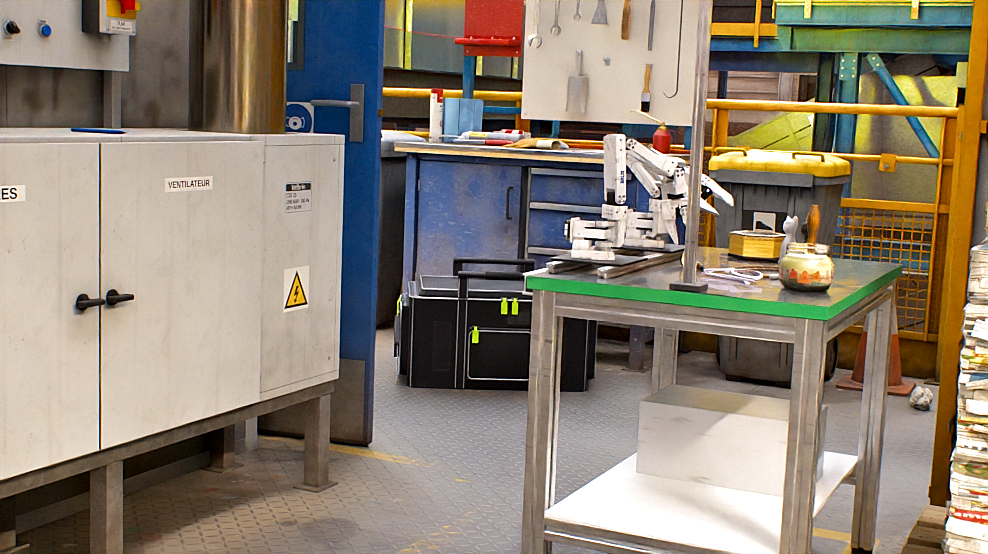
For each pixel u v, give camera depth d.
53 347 2.540
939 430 3.246
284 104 3.324
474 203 5.580
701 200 2.850
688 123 5.604
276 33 3.256
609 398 4.783
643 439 2.938
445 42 9.505
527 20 5.894
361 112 3.838
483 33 6.015
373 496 3.481
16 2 2.850
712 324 2.449
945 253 5.287
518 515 3.369
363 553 3.040
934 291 5.322
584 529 2.611
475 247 5.599
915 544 2.860
